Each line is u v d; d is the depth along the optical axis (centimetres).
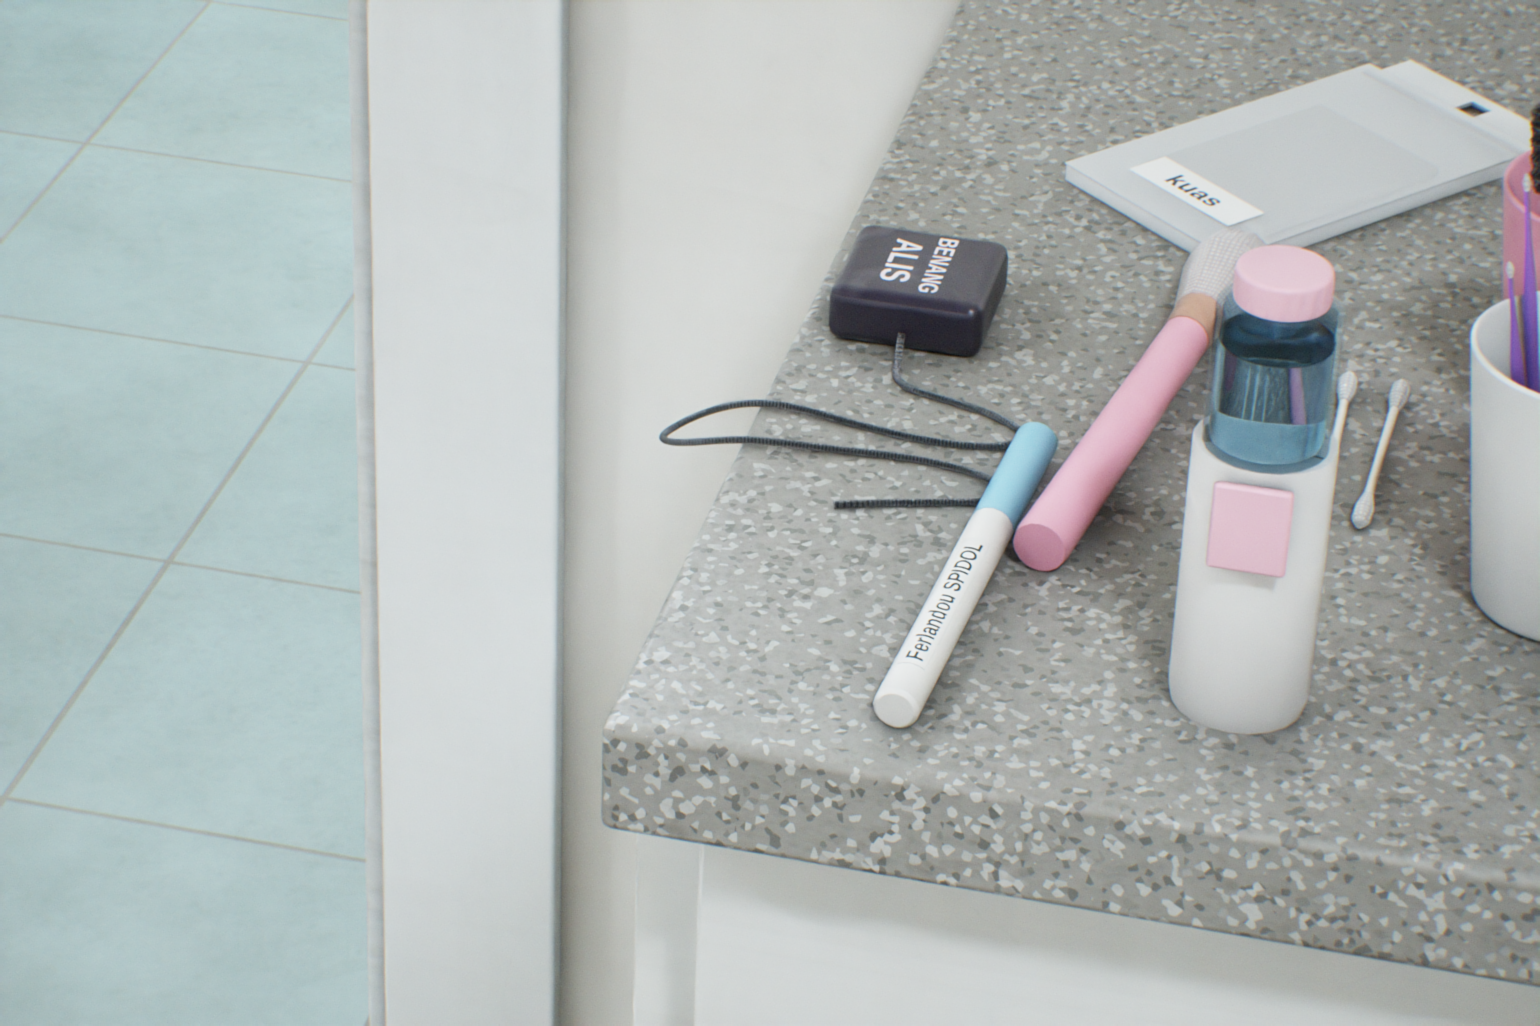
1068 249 115.8
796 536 102.3
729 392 149.1
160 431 258.2
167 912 216.5
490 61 143.1
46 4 310.8
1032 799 93.3
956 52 126.4
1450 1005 95.5
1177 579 101.3
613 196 146.1
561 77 143.0
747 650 97.9
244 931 215.3
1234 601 93.8
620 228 146.7
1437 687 97.6
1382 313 113.2
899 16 140.0
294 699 233.6
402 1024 166.2
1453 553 102.8
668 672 96.9
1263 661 94.5
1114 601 100.3
